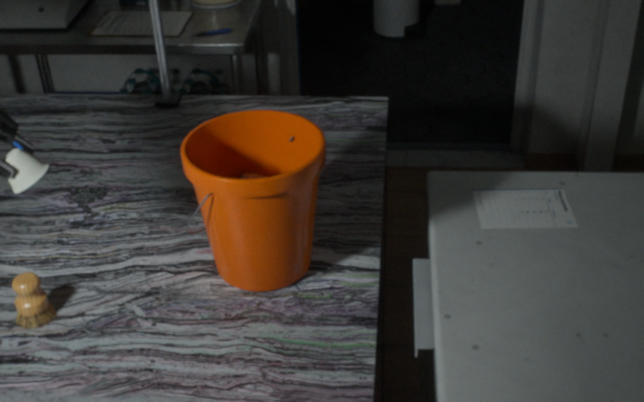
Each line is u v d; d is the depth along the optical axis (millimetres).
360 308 1600
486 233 1795
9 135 1439
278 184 1476
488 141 3828
